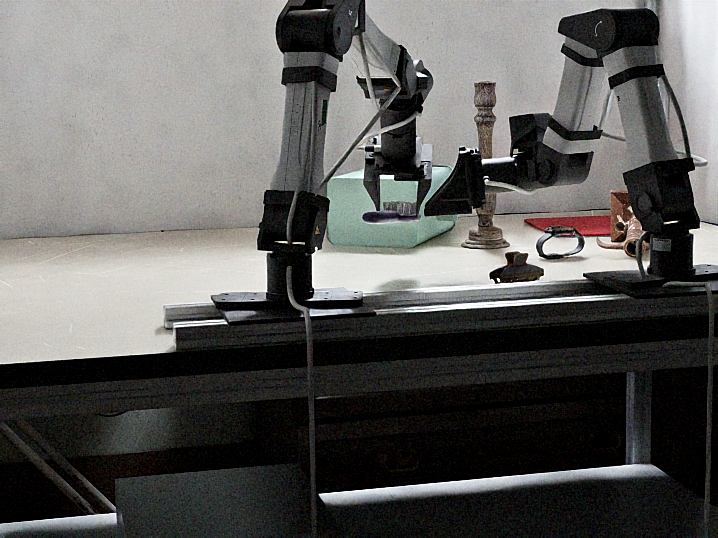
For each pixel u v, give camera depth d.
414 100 2.184
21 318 2.025
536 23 3.038
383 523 2.833
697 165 2.055
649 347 1.951
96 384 1.780
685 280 2.003
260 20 2.908
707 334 1.957
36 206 2.863
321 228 1.893
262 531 2.287
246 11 2.893
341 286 2.235
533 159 2.201
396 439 3.253
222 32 2.882
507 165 2.247
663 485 3.037
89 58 2.839
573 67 2.125
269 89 2.938
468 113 3.035
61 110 2.840
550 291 2.052
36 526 2.854
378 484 3.254
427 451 3.271
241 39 2.897
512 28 3.036
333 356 1.837
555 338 1.905
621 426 3.395
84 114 2.859
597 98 2.145
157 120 2.895
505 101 3.063
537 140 2.222
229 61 2.895
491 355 1.898
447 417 3.270
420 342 1.861
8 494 3.538
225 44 2.887
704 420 3.609
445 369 1.897
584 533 2.755
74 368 1.761
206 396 1.816
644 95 2.021
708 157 2.886
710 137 2.876
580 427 3.369
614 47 2.035
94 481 3.590
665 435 3.435
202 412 3.641
